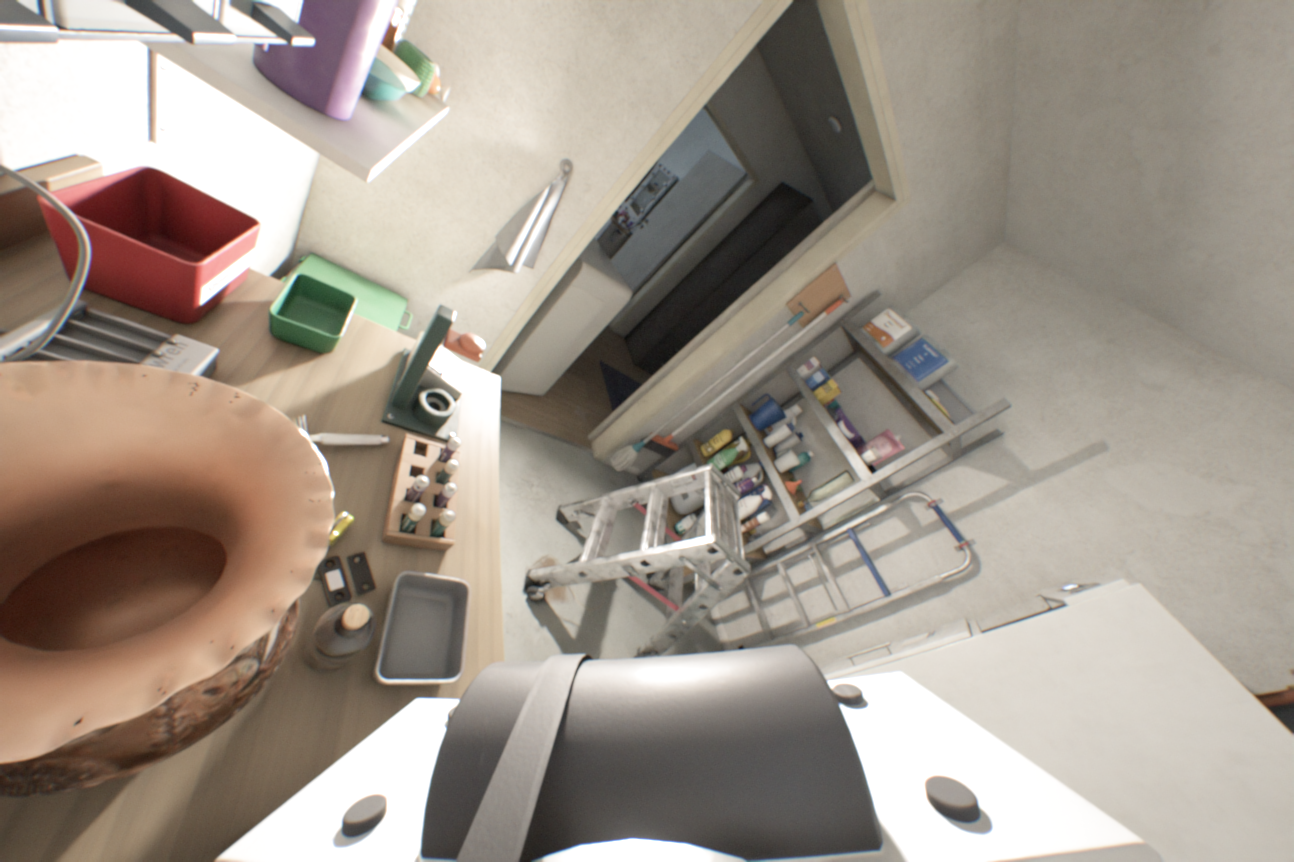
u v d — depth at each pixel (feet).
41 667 0.267
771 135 8.598
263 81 1.053
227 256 1.004
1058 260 4.429
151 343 0.873
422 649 1.000
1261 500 2.853
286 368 1.176
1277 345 2.769
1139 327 3.777
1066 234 4.047
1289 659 2.529
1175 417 3.395
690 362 6.124
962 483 4.727
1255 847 1.652
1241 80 1.999
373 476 1.207
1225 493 3.020
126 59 0.897
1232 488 2.996
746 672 0.175
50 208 0.698
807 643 5.568
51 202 0.563
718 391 6.525
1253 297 2.717
